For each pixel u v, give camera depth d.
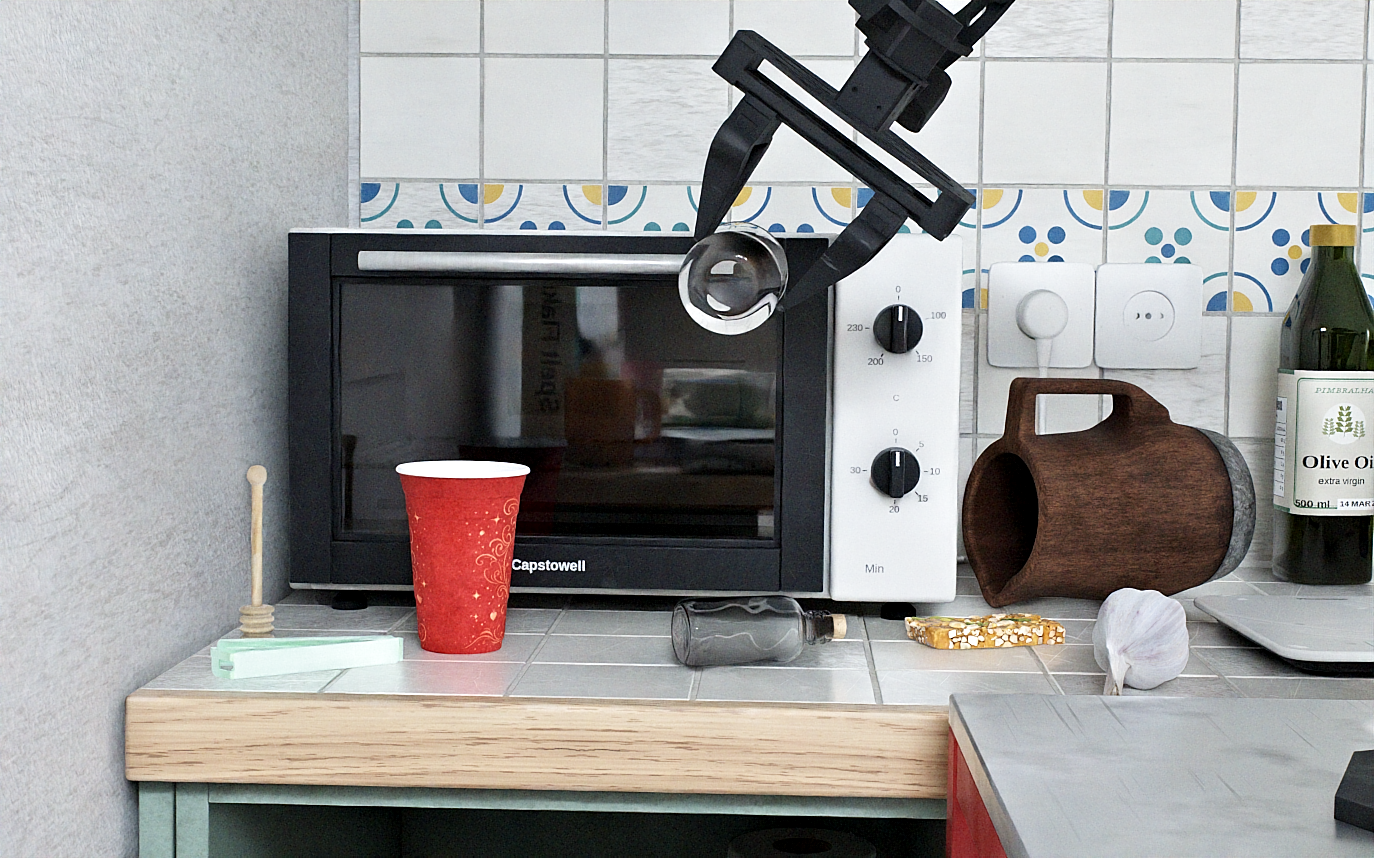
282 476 1.494
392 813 1.679
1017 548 1.490
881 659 1.244
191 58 1.251
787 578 1.359
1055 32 1.659
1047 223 1.671
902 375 1.348
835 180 1.676
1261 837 0.774
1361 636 1.236
